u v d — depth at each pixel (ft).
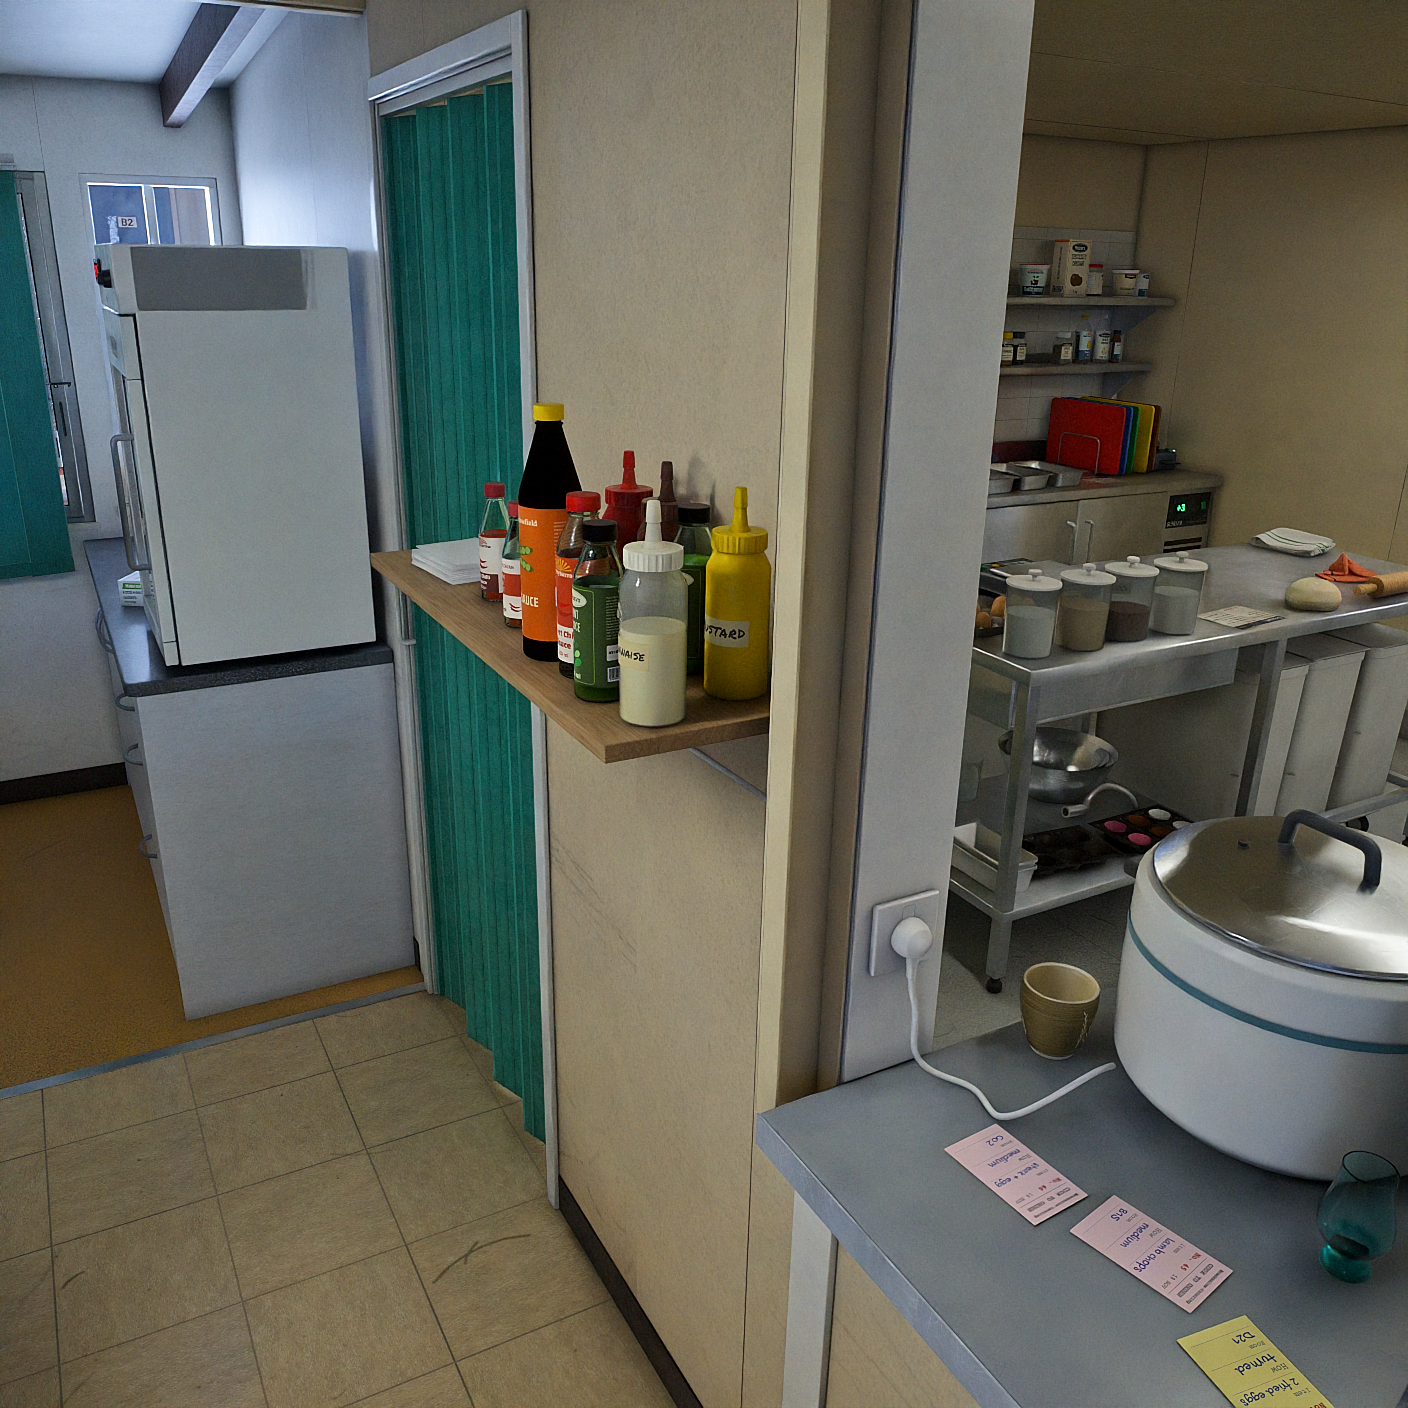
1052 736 12.669
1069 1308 3.466
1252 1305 3.483
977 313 3.616
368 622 9.437
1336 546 16.629
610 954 6.393
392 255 8.058
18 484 12.264
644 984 6.041
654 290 4.847
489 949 8.637
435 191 7.330
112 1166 8.145
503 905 8.379
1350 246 15.791
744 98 4.075
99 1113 8.645
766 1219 5.227
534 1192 8.019
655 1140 6.232
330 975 10.212
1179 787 12.238
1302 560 12.907
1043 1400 3.179
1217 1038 3.829
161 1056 9.265
